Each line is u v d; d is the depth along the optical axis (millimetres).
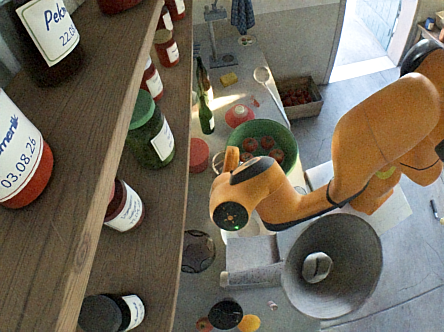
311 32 1490
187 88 634
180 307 388
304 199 306
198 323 306
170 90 648
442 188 452
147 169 453
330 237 272
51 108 220
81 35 365
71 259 89
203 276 468
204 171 806
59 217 115
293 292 197
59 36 234
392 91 179
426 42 175
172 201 375
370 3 1934
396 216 311
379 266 133
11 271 79
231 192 349
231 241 466
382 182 334
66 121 197
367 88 1494
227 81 1143
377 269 132
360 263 177
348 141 215
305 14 1415
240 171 381
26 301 61
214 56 1322
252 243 437
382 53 1691
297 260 267
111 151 159
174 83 669
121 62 256
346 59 1871
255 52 1312
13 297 62
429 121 119
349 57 1873
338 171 227
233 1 1390
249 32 1592
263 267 325
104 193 136
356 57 1829
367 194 391
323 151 1281
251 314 296
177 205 365
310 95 1710
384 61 1603
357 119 215
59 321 53
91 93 223
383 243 521
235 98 1073
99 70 256
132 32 313
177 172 427
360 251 197
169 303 208
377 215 365
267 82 1085
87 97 219
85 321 135
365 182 195
